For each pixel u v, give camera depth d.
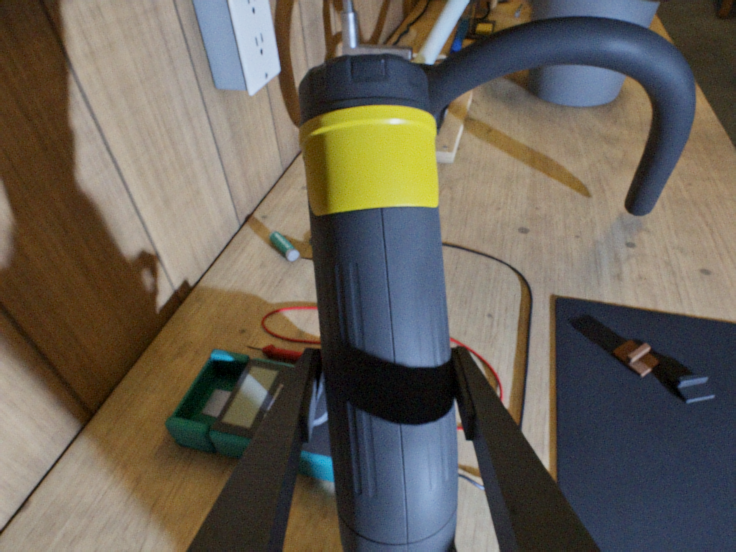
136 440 0.387
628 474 0.353
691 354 0.432
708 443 0.369
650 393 0.403
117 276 0.413
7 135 0.303
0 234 0.308
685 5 4.599
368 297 0.123
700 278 0.506
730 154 0.696
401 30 1.202
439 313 0.130
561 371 0.422
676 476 0.351
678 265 0.522
